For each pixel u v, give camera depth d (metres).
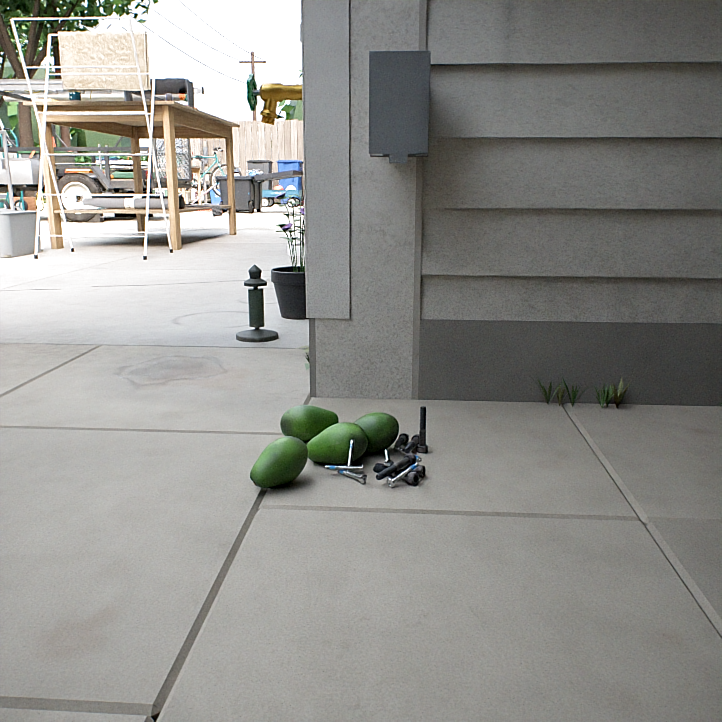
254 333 1.768
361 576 0.698
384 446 1.006
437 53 1.137
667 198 1.168
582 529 0.796
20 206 9.784
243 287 2.704
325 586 0.681
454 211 1.205
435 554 0.741
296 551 0.746
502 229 1.204
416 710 0.520
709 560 0.730
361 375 1.277
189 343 1.735
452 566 0.717
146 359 1.573
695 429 1.127
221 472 0.952
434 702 0.528
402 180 1.188
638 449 1.040
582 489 0.901
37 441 1.066
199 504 0.856
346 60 1.144
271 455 0.887
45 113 3.805
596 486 0.911
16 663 0.570
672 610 0.644
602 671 0.562
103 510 0.839
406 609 0.644
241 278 2.970
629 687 0.544
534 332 1.236
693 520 0.822
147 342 1.745
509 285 1.228
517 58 1.130
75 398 1.282
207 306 2.272
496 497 0.877
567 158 1.169
